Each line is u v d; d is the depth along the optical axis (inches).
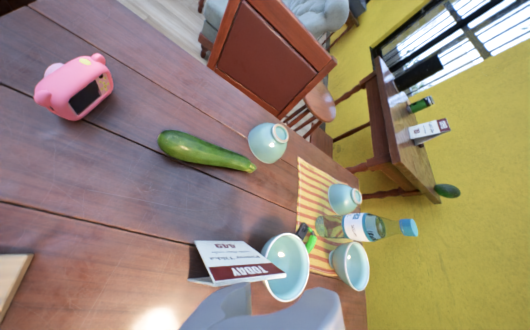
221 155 12.24
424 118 43.88
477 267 27.38
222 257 8.91
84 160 9.10
